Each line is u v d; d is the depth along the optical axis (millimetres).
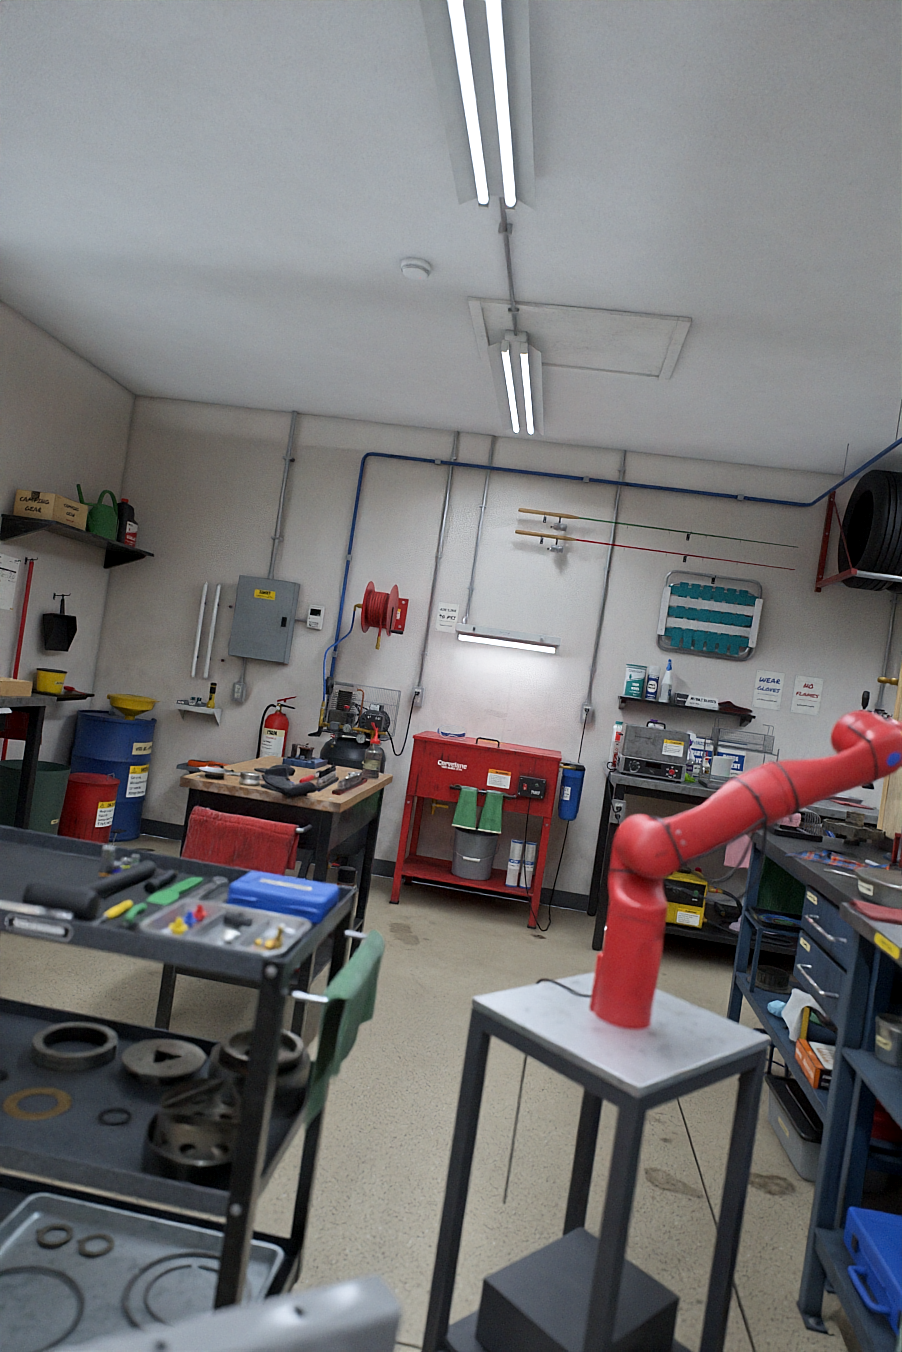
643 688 5089
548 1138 2526
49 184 3015
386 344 4058
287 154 2620
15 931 1245
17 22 2208
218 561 5506
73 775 4882
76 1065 1531
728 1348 1794
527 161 2351
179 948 1217
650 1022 1418
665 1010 1500
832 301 3031
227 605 5495
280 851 2539
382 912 4575
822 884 2388
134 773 5281
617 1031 1373
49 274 3812
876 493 4464
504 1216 2127
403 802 5349
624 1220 1198
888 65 1931
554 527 5166
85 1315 1424
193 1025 2922
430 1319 1422
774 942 4378
